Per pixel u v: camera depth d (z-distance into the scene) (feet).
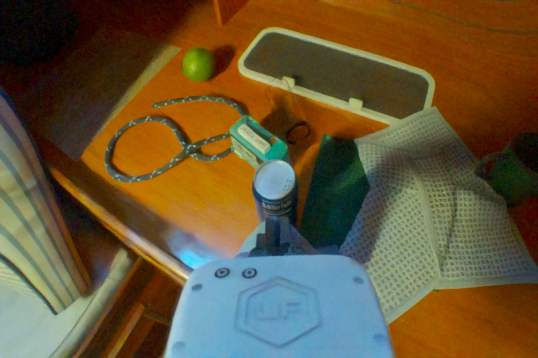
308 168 1.642
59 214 1.691
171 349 0.372
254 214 1.516
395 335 1.205
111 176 1.646
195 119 1.864
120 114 1.922
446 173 1.507
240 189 1.594
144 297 2.761
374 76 1.967
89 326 2.251
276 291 0.464
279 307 0.432
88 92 2.057
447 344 1.162
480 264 1.316
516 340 1.158
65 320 2.132
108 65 2.199
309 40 2.187
